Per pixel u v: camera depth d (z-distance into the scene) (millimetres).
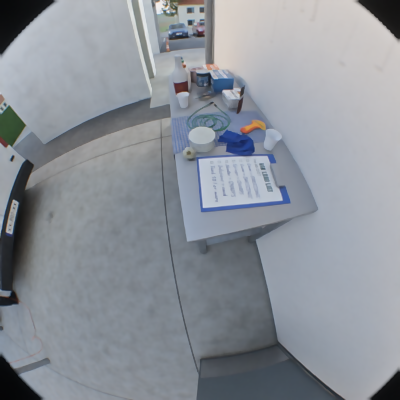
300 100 402
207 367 701
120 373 689
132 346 849
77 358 666
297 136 495
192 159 550
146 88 2038
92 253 1185
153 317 984
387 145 157
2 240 637
